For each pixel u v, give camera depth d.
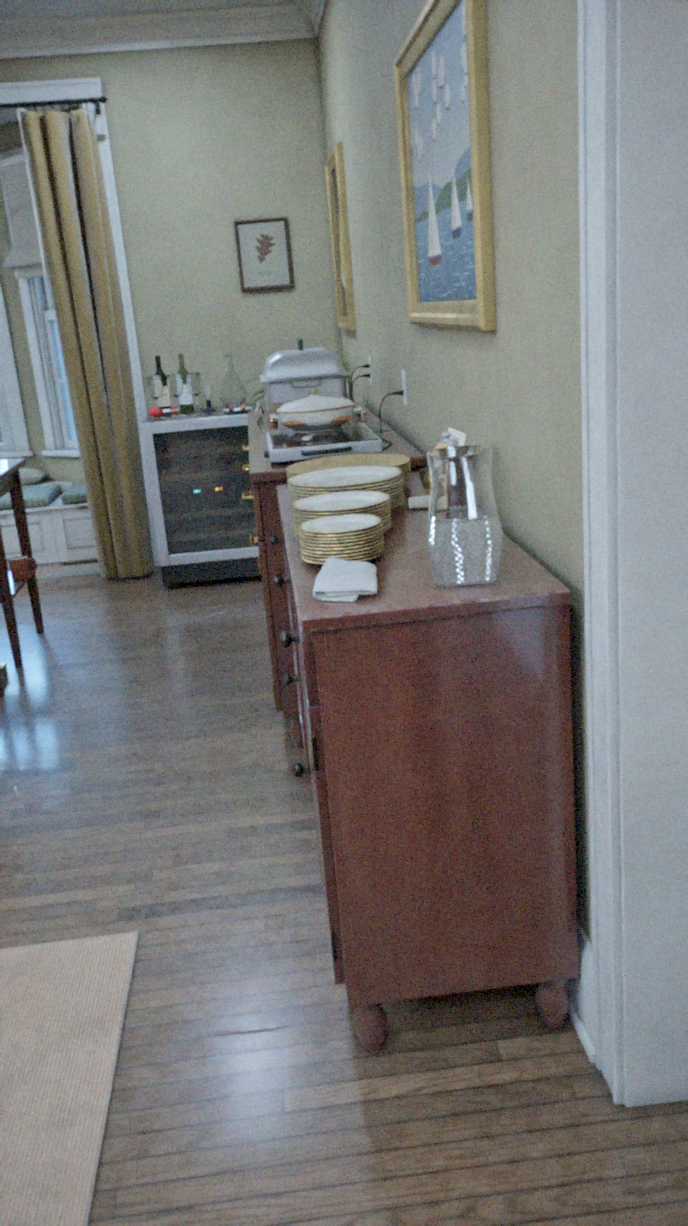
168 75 5.386
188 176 5.521
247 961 2.312
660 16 1.355
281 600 3.223
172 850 2.817
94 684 4.164
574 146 1.580
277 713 3.703
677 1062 1.805
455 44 2.276
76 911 2.568
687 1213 1.615
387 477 2.479
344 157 4.728
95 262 5.297
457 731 1.814
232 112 5.457
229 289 5.691
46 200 5.201
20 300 6.168
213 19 5.264
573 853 1.899
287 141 5.516
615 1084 1.817
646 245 1.430
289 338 5.787
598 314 1.493
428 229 2.809
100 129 5.412
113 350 5.406
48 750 3.555
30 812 3.113
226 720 3.680
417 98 2.780
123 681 4.170
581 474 1.703
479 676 1.790
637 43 1.361
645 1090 1.816
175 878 2.676
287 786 3.133
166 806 3.073
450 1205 1.660
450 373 2.735
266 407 3.773
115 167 5.481
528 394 1.980
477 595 1.755
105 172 5.468
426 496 2.518
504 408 2.182
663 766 1.649
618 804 1.670
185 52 5.365
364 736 1.802
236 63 5.398
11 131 5.807
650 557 1.553
